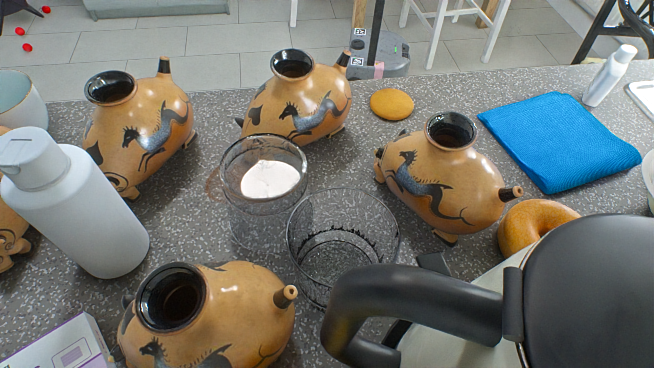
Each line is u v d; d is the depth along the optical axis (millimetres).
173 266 251
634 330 132
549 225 383
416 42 2199
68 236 294
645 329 132
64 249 313
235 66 2009
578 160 453
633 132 511
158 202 419
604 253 152
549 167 446
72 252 316
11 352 324
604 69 502
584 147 475
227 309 263
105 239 318
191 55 2053
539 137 485
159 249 386
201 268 288
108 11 2200
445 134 365
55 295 354
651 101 547
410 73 2025
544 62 2125
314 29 2242
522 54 2164
